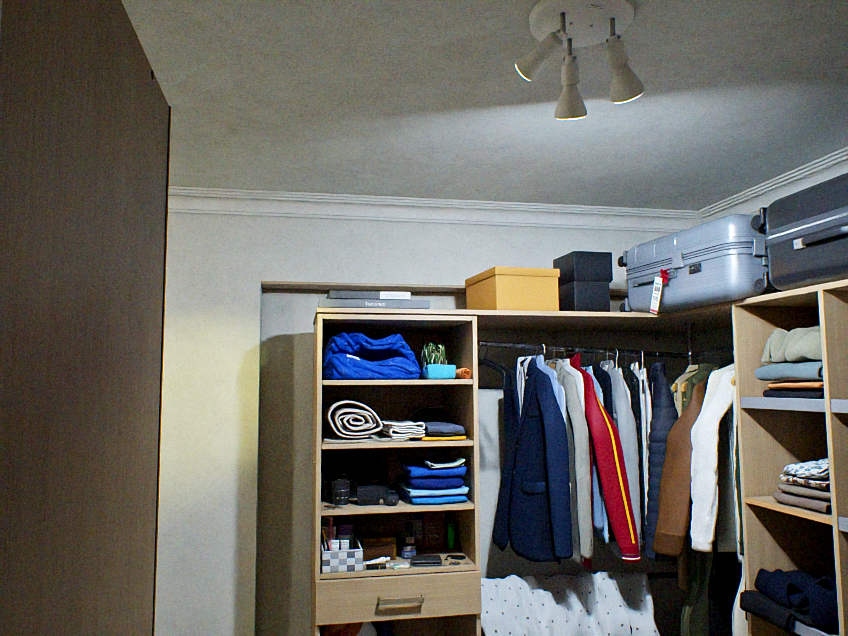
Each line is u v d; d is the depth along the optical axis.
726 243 2.321
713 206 3.268
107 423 0.749
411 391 3.126
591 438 2.761
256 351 3.023
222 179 2.822
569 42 1.633
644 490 2.794
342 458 2.862
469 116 2.171
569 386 2.745
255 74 1.868
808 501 2.072
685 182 2.903
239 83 1.924
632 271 2.844
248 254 3.058
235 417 2.979
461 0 1.513
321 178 2.816
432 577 2.502
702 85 1.954
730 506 2.559
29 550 0.532
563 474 2.619
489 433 3.363
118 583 0.805
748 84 1.950
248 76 1.880
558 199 3.161
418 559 2.569
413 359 2.685
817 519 2.008
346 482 2.594
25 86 0.512
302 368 3.221
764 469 2.357
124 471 0.827
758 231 2.322
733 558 2.617
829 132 2.329
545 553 2.673
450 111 2.130
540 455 2.735
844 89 1.987
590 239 3.383
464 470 2.611
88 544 0.685
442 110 2.122
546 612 2.689
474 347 2.637
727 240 2.320
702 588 2.757
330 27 1.625
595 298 2.816
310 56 1.768
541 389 2.731
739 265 2.298
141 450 0.918
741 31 1.654
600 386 2.874
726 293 2.338
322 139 2.368
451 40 1.689
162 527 2.879
